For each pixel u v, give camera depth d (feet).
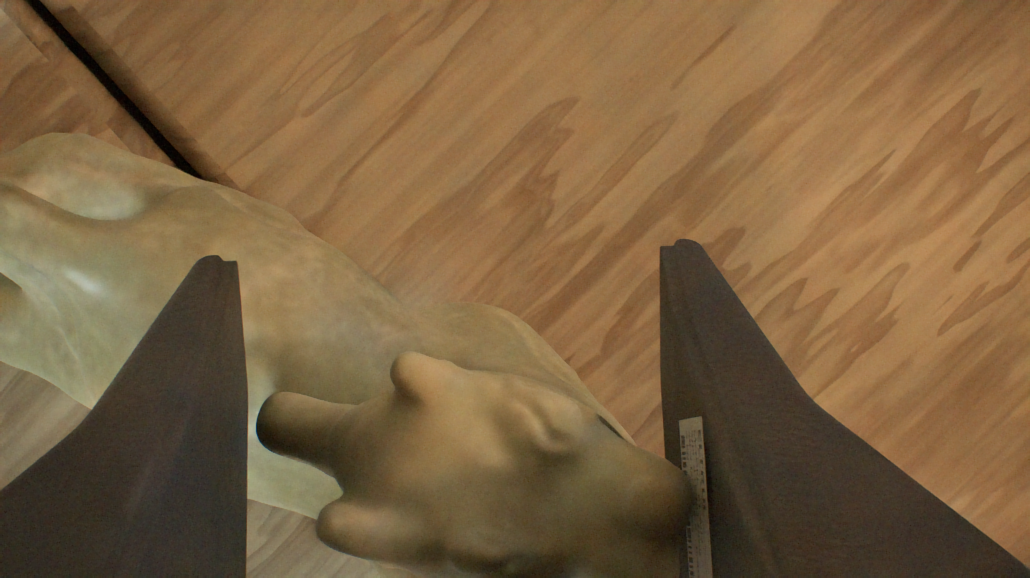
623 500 0.513
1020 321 0.699
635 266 0.710
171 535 0.486
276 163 0.722
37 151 0.673
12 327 0.692
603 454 0.522
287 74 0.724
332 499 0.627
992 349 0.699
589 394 0.647
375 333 0.627
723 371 0.516
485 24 0.721
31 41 0.732
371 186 0.719
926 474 0.697
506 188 0.715
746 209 0.709
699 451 0.510
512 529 0.522
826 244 0.706
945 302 0.701
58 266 0.618
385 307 0.636
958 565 0.439
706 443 0.506
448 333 0.642
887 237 0.705
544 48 0.719
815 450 0.481
